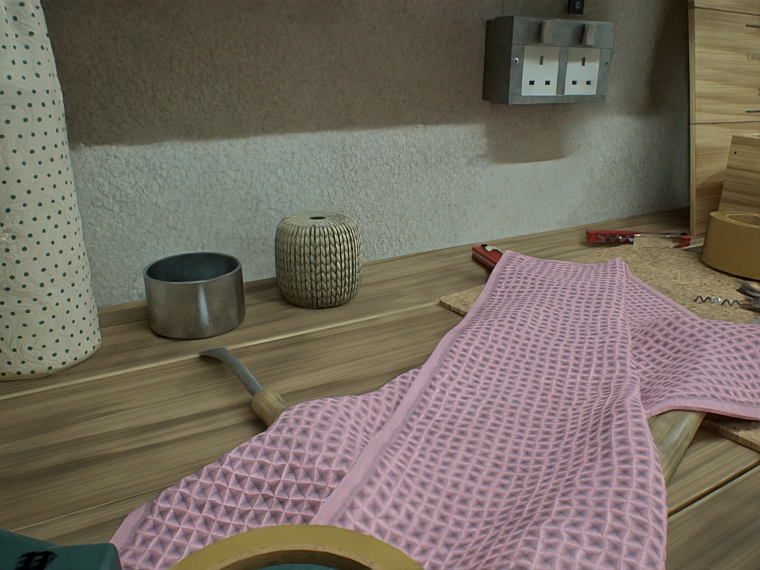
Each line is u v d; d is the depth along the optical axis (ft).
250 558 0.621
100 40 1.507
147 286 1.480
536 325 1.475
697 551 0.848
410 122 2.031
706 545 0.859
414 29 1.930
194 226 1.780
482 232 2.341
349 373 1.344
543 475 0.943
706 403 1.065
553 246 2.268
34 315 1.263
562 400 1.192
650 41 2.474
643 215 2.742
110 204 1.644
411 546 0.839
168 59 1.601
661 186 2.803
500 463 1.001
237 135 1.759
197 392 1.261
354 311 1.674
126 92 1.576
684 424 1.015
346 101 1.894
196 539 0.849
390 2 1.861
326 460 0.902
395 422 1.094
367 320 1.617
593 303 1.593
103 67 1.530
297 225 1.628
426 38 1.962
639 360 1.341
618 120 2.523
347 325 1.586
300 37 1.759
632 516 0.763
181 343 1.479
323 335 1.528
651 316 1.583
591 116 2.438
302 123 1.846
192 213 1.765
